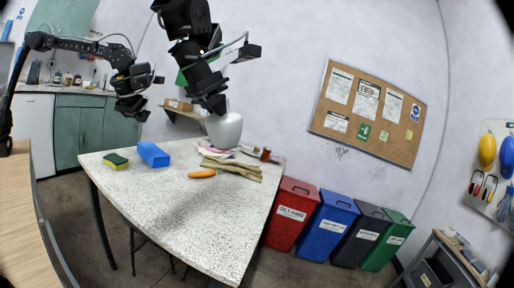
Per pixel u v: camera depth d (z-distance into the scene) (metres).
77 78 1.052
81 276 0.350
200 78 0.294
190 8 0.197
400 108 1.122
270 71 1.442
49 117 0.662
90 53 0.268
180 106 1.484
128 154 0.591
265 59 1.440
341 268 1.081
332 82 1.290
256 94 1.500
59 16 0.430
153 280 0.631
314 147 1.411
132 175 0.466
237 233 0.392
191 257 0.271
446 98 0.901
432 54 0.887
